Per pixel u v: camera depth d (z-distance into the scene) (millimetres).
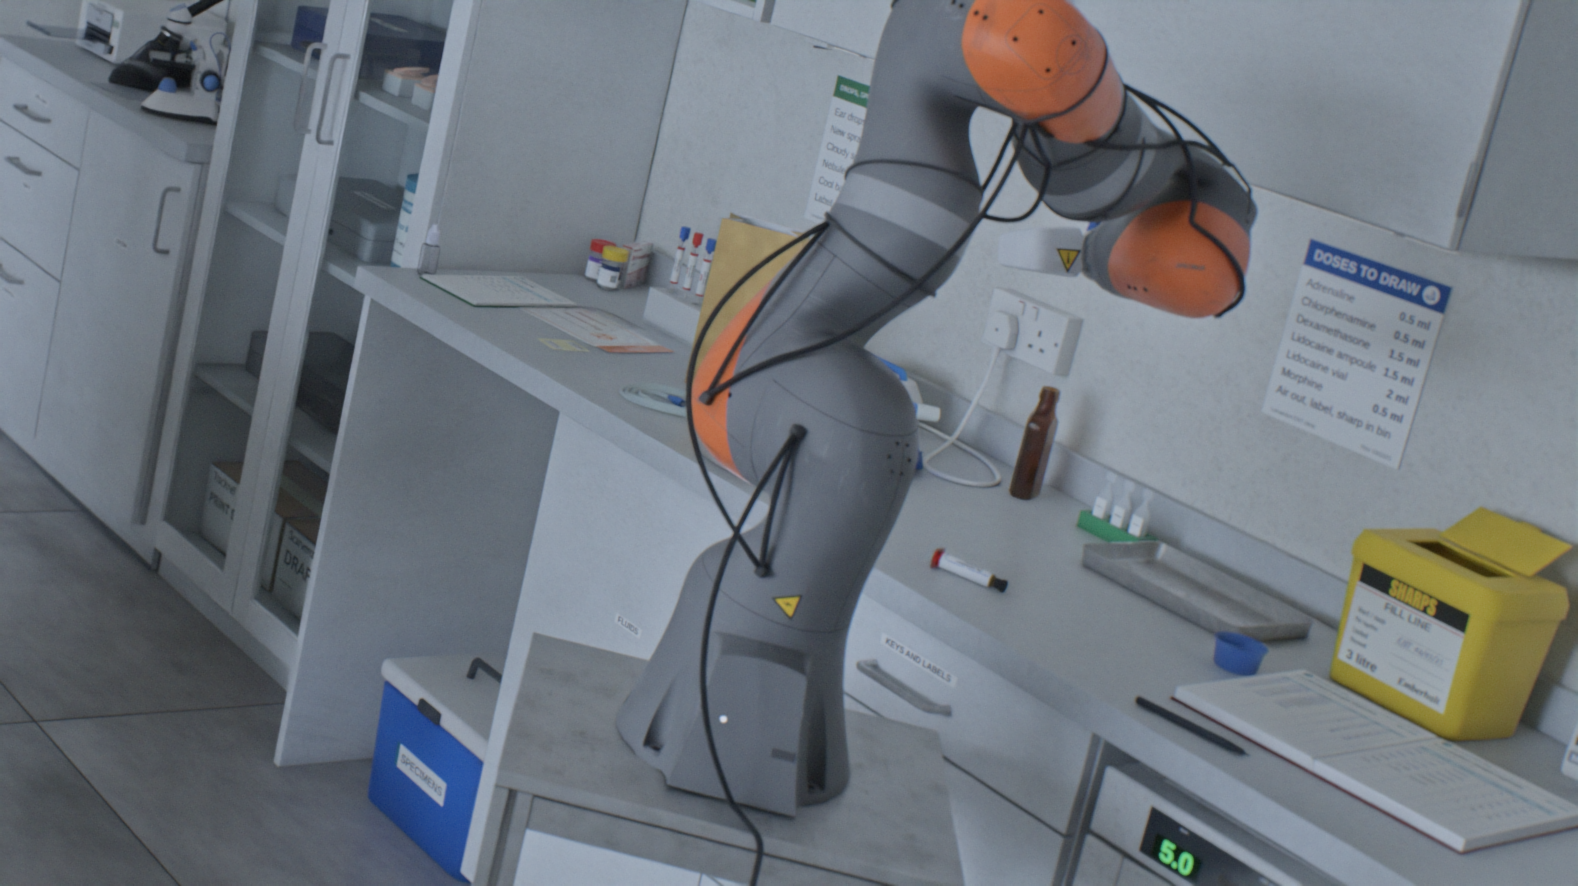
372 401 4055
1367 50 2731
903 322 3757
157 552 4939
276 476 4465
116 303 4982
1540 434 2873
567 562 3516
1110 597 3024
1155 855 2605
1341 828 2435
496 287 3986
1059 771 2736
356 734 4242
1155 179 2472
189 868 3766
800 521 2325
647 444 3337
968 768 2851
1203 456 3275
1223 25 2897
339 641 4163
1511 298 2912
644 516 3374
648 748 2406
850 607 2384
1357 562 2844
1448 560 2896
